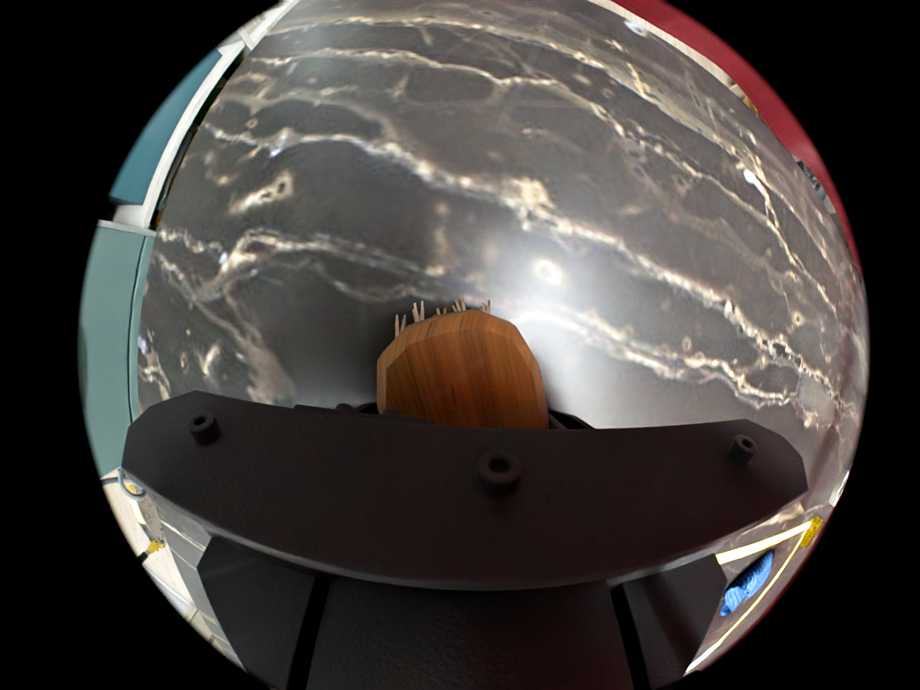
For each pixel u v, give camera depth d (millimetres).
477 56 99
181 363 104
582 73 103
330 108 97
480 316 73
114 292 237
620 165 111
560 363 119
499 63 100
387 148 103
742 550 158
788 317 131
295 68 90
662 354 123
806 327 135
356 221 106
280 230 103
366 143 102
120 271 241
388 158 103
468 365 73
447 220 109
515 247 112
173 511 111
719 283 122
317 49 90
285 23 81
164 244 95
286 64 89
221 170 95
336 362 111
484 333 72
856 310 151
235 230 100
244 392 109
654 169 112
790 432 145
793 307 131
